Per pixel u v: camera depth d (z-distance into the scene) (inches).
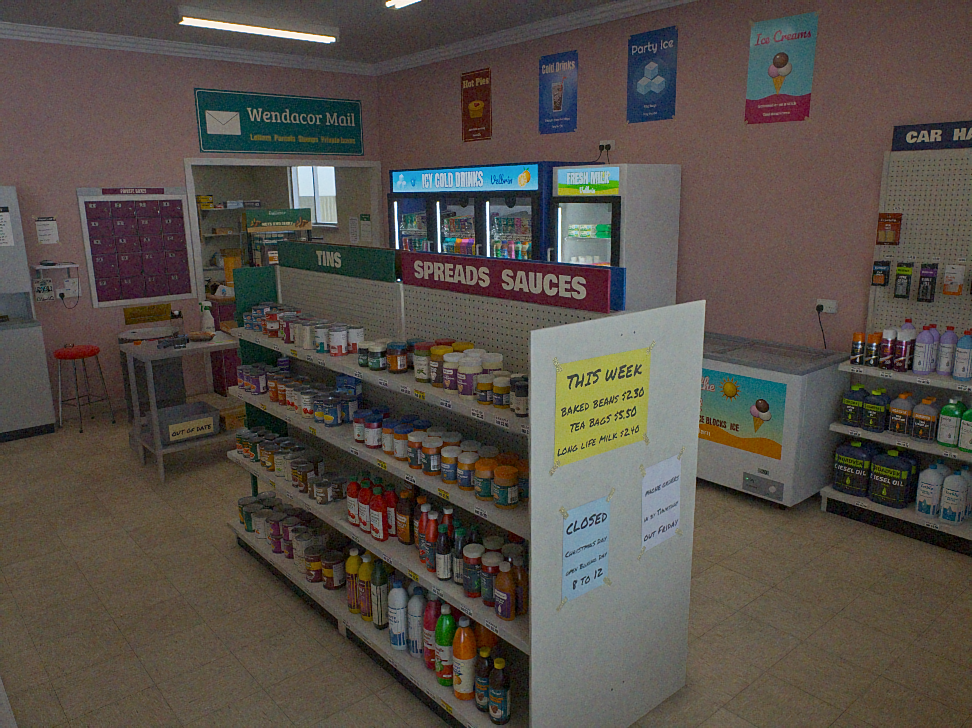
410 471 102.69
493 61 247.42
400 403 123.30
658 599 100.44
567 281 90.39
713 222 194.49
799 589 134.75
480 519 112.30
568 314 91.40
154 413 185.92
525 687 100.92
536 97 235.23
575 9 211.47
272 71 272.28
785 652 116.57
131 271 251.78
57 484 189.80
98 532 162.18
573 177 197.27
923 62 151.90
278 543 139.13
